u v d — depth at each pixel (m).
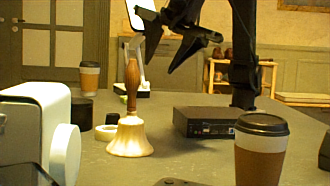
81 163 0.578
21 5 3.547
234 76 0.991
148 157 0.625
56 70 3.661
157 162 0.602
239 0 0.917
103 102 1.097
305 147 0.742
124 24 3.281
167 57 3.330
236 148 0.459
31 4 3.571
